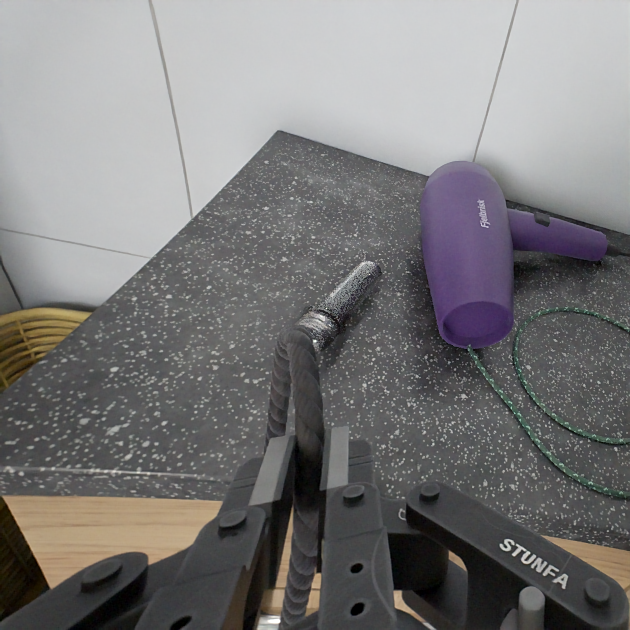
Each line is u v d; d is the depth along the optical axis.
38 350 0.705
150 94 0.516
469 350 0.370
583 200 0.587
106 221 0.616
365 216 0.470
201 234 0.390
